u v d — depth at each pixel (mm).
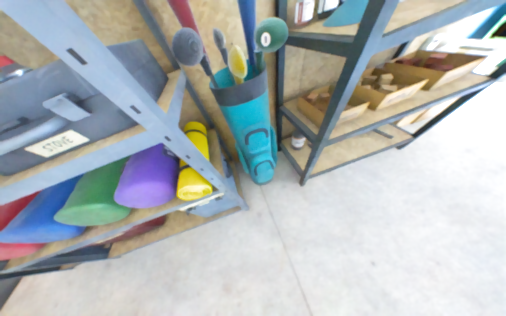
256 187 1056
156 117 221
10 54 405
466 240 604
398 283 578
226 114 466
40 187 267
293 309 609
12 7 111
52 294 941
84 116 211
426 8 282
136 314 746
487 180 717
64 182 560
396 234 677
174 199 560
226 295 698
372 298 571
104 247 978
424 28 266
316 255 706
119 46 261
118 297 822
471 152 820
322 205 850
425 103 540
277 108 832
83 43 137
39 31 124
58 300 904
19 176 257
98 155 247
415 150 916
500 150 787
